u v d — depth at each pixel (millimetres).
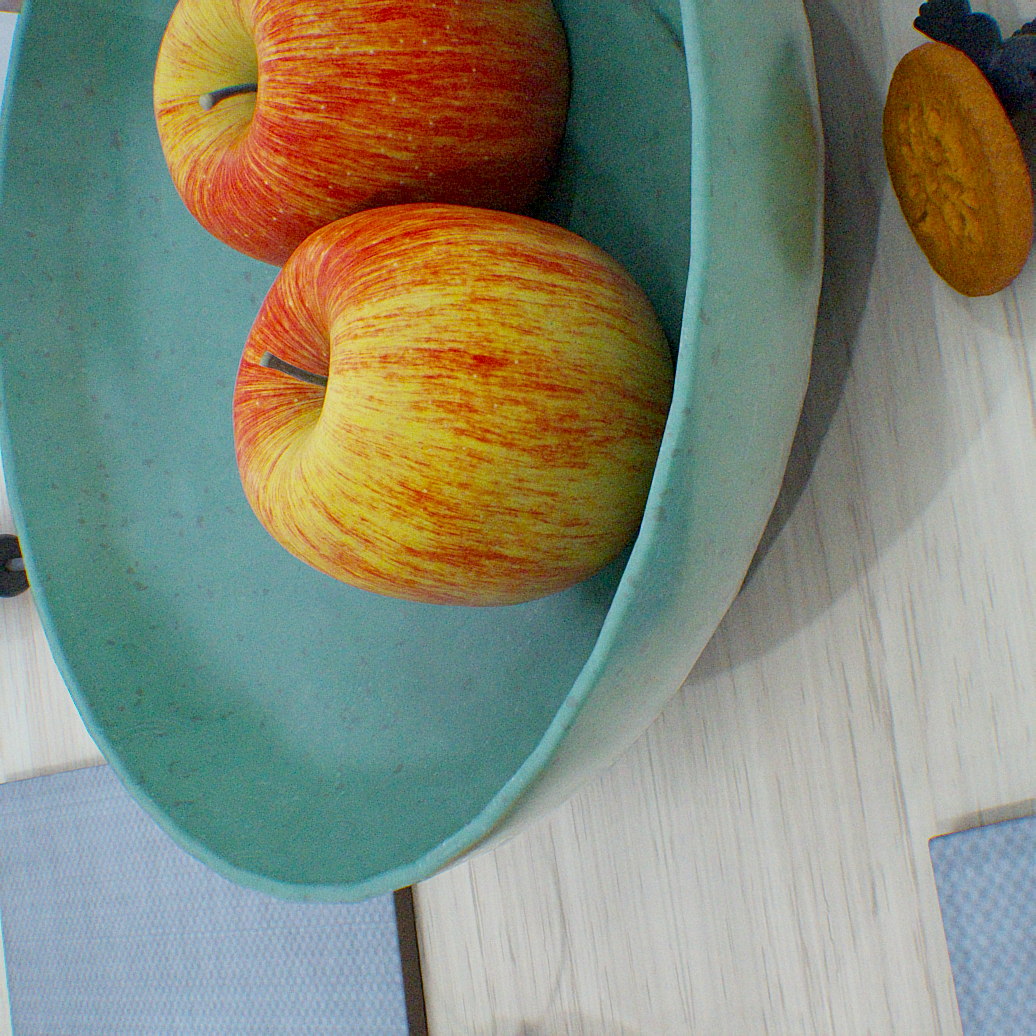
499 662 470
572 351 413
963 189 372
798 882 430
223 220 457
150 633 521
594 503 421
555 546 424
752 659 439
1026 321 385
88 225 545
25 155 537
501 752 452
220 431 540
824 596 424
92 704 503
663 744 460
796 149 360
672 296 446
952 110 368
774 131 354
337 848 452
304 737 495
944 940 401
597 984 477
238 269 541
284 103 435
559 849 487
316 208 445
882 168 411
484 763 454
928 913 404
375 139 438
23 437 535
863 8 414
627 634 361
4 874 693
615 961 473
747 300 351
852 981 419
